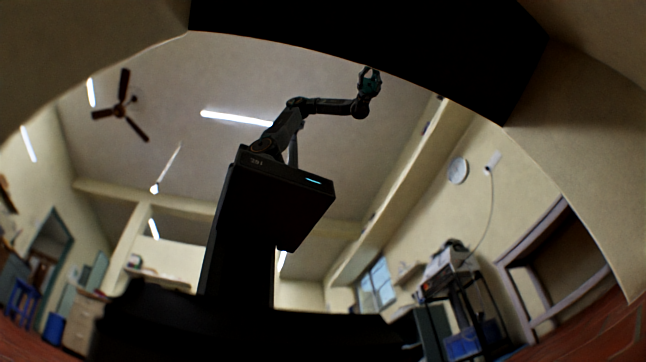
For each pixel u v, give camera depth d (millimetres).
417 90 2900
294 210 700
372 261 3972
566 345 337
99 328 159
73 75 169
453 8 468
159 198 3662
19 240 1656
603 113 317
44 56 111
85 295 1711
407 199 2949
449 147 2428
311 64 2620
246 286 658
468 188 2179
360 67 2675
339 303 4902
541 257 1245
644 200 186
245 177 603
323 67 2655
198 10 446
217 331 241
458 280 1549
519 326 1246
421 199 2946
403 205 3021
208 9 450
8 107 83
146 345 180
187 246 3262
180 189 3752
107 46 215
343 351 293
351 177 3869
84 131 2710
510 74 590
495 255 1704
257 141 849
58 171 2648
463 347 1323
